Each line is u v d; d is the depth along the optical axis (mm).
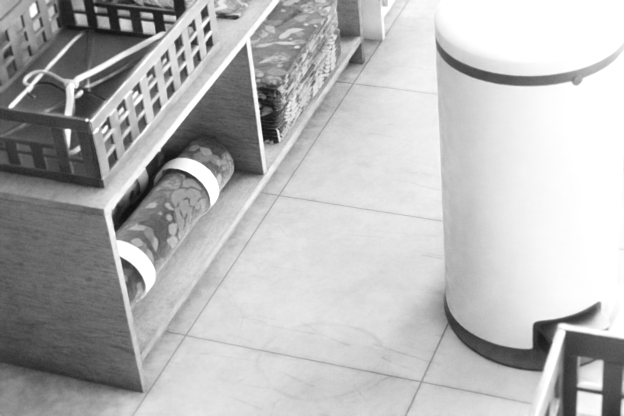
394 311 2638
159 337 2629
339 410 2443
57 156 2328
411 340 2570
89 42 2673
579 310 2467
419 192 2931
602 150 2300
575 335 1595
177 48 2665
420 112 3173
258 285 2734
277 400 2476
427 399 2445
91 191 2329
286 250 2814
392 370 2511
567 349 1611
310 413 2443
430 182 2956
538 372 2474
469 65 2214
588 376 2456
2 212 2379
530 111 2213
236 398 2489
